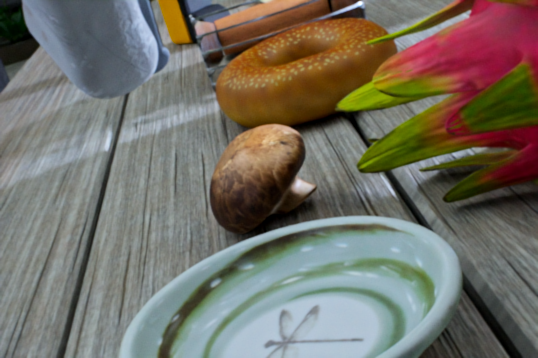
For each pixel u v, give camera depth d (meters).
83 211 0.432
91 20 0.104
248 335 0.257
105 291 0.336
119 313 0.315
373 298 0.254
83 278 0.374
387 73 0.292
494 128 0.269
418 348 0.203
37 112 0.686
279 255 0.280
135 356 0.236
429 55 0.286
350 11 0.621
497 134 0.291
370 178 0.363
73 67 0.109
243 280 0.277
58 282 0.358
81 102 0.673
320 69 0.436
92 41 0.107
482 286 0.262
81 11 0.102
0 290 0.368
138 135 0.535
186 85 0.622
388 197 0.339
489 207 0.305
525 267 0.262
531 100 0.266
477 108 0.266
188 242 0.357
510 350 0.241
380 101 0.329
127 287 0.334
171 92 0.616
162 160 0.472
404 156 0.311
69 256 0.381
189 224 0.375
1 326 0.335
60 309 0.335
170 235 0.370
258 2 0.865
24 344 0.314
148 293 0.323
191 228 0.370
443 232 0.301
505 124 0.268
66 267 0.370
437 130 0.301
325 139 0.425
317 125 0.449
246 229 0.338
